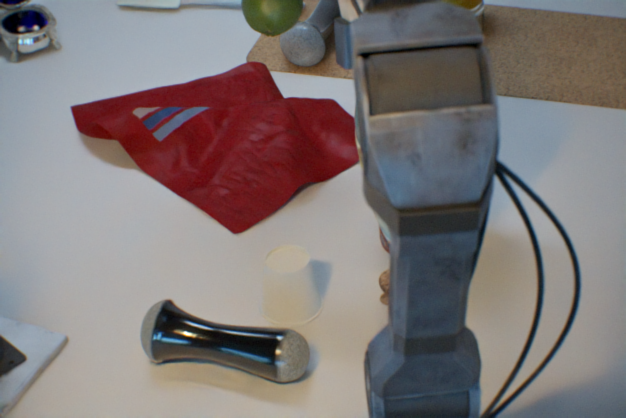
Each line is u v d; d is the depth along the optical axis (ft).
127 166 5.161
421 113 2.751
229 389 4.157
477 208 2.804
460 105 2.758
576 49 5.644
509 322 4.324
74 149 5.278
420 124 2.749
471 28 2.867
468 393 3.410
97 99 5.566
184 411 4.091
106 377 4.230
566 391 4.057
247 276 4.590
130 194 5.013
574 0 6.005
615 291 4.410
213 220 4.854
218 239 4.763
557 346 3.332
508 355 4.201
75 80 5.701
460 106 2.758
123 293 4.556
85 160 5.211
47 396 4.174
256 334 4.118
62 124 5.429
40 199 5.022
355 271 4.577
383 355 3.306
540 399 4.038
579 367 4.137
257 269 4.617
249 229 4.799
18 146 5.320
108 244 4.778
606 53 5.605
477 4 5.645
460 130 2.755
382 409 3.394
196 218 4.870
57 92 5.632
